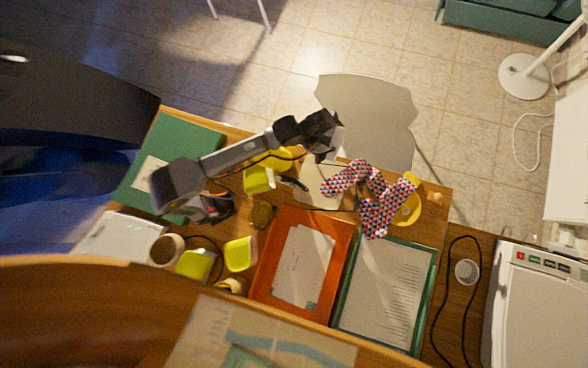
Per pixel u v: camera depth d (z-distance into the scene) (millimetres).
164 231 970
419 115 1847
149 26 2156
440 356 944
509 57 1924
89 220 1740
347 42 2032
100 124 1524
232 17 2139
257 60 2019
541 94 1837
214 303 534
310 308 890
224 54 2046
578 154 1311
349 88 1175
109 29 2162
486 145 1771
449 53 1971
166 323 532
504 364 806
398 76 1936
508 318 831
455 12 1856
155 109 1906
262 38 2072
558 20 1872
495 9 1733
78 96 1445
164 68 2036
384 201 961
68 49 2115
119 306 546
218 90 1963
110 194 1759
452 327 971
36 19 2191
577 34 1788
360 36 2042
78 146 1676
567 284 852
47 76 1366
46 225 1750
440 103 1865
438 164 1749
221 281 843
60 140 1523
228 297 537
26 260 587
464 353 943
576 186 1264
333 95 1240
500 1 1663
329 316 844
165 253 945
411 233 952
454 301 995
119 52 2096
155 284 550
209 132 1050
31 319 556
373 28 2057
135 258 931
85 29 2166
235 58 2034
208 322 526
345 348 503
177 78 2006
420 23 2052
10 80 1294
